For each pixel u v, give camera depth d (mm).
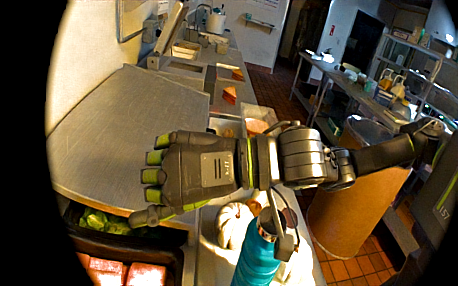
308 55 3666
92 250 354
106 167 389
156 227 468
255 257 277
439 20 3058
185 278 368
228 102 1156
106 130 464
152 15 1195
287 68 6660
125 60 899
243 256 305
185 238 433
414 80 4562
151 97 674
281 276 402
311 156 233
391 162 462
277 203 617
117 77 667
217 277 400
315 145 241
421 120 502
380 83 2400
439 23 3063
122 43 839
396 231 1536
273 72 5722
